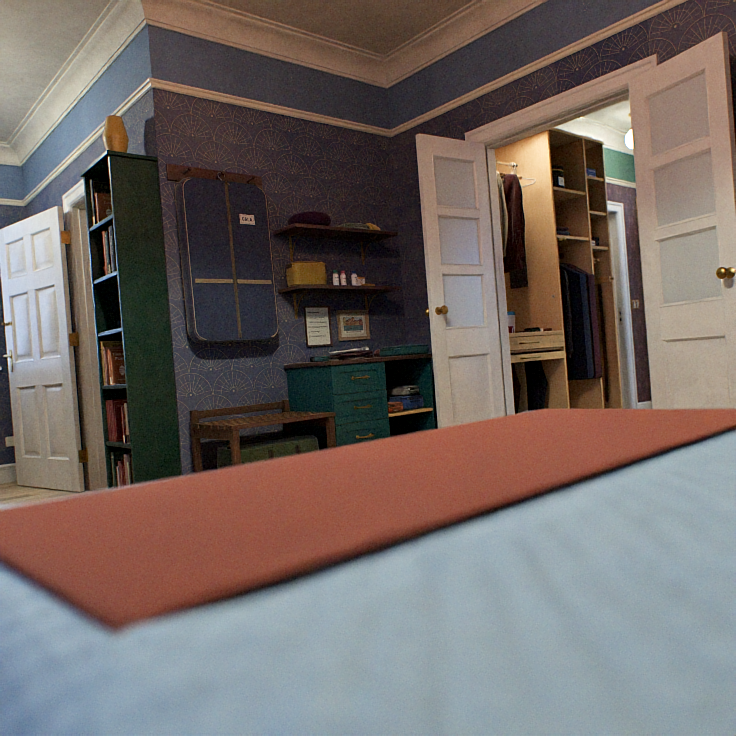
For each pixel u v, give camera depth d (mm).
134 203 3557
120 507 838
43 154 5291
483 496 747
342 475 945
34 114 5016
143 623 452
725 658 283
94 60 4167
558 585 384
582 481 846
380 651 306
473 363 3981
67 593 510
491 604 363
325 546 592
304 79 4288
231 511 763
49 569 582
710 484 613
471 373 3970
